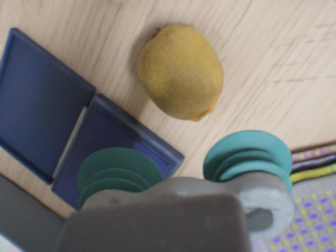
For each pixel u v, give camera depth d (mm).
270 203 118
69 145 306
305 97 229
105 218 65
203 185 121
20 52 299
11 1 286
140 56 226
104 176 134
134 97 276
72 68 288
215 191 121
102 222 64
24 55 299
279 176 126
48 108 310
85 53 278
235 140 134
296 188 231
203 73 208
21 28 292
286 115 237
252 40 228
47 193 354
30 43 286
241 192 117
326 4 206
